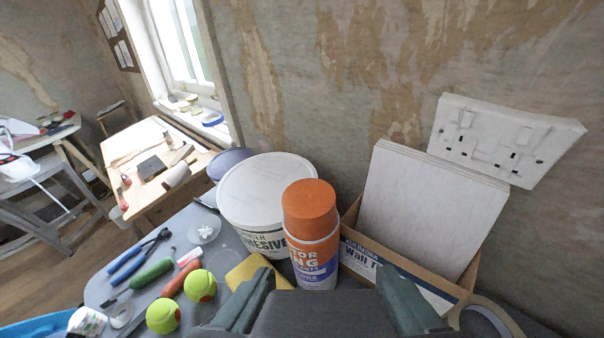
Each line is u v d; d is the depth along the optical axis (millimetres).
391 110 341
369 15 281
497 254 314
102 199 1936
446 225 288
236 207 399
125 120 2418
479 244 258
